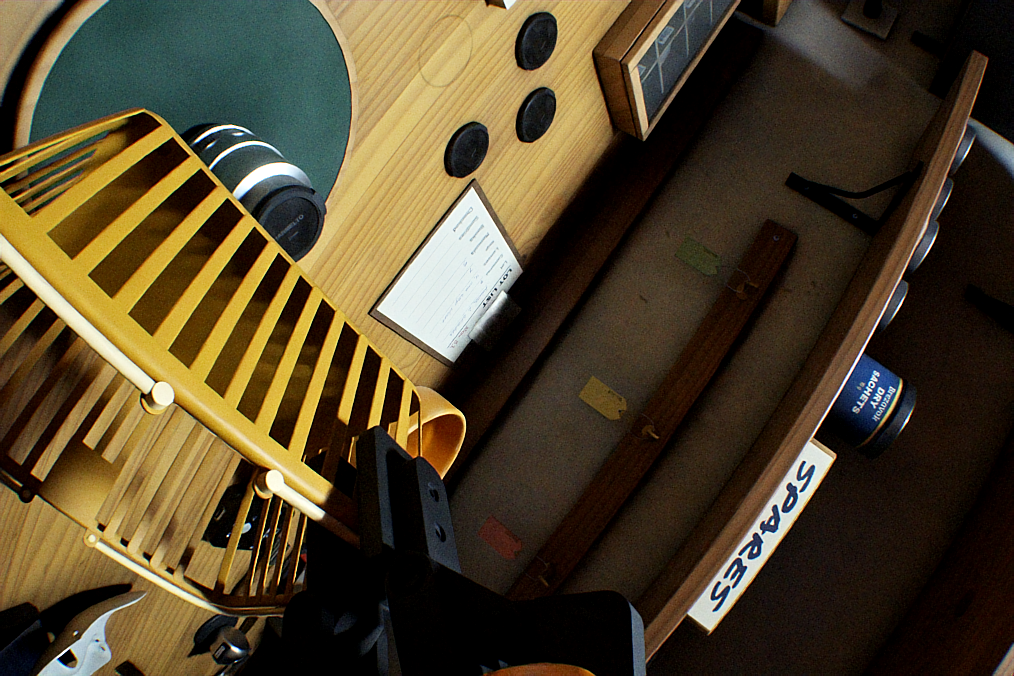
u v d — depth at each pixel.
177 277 0.175
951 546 0.501
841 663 0.522
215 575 0.511
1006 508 0.429
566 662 0.088
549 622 0.095
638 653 0.088
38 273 0.076
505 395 0.722
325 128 0.308
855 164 0.655
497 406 0.722
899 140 0.639
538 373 0.738
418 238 0.491
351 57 0.292
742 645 0.570
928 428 0.554
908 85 0.648
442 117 0.422
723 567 0.448
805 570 0.568
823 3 0.722
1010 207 0.562
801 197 0.673
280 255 0.164
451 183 0.482
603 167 0.717
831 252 0.644
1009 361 0.529
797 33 0.726
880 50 0.674
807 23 0.724
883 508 0.553
